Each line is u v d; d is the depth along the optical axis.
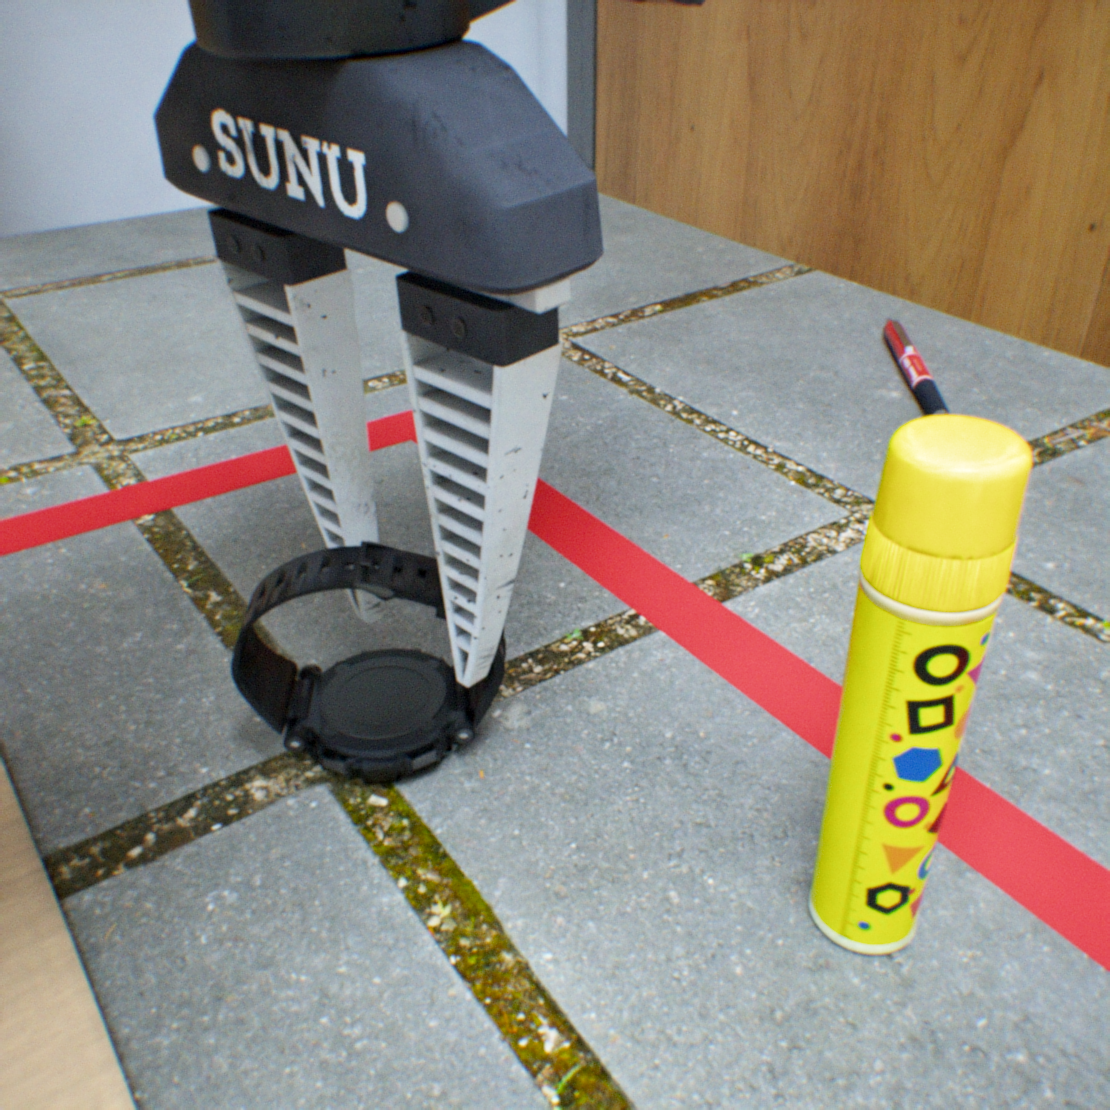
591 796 0.326
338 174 0.230
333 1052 0.259
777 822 0.317
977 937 0.284
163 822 0.321
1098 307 0.835
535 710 0.358
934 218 0.925
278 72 0.230
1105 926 0.287
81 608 0.411
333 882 0.301
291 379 0.311
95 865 0.308
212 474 0.497
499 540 0.270
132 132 1.107
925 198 0.927
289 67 0.228
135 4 1.061
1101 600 0.407
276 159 0.243
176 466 0.504
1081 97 0.797
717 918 0.289
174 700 0.366
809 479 0.488
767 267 0.730
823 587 0.416
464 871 0.303
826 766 0.336
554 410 0.552
